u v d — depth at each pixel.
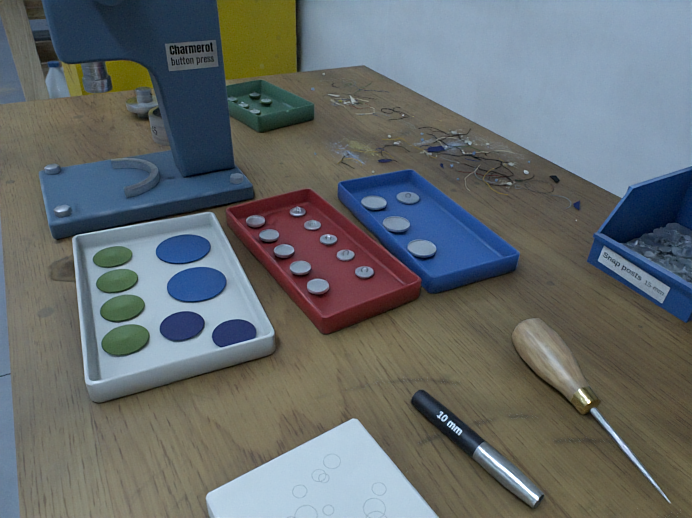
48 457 0.336
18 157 0.682
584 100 0.675
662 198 0.552
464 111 0.874
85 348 0.386
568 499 0.327
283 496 0.299
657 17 0.574
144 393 0.380
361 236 0.535
